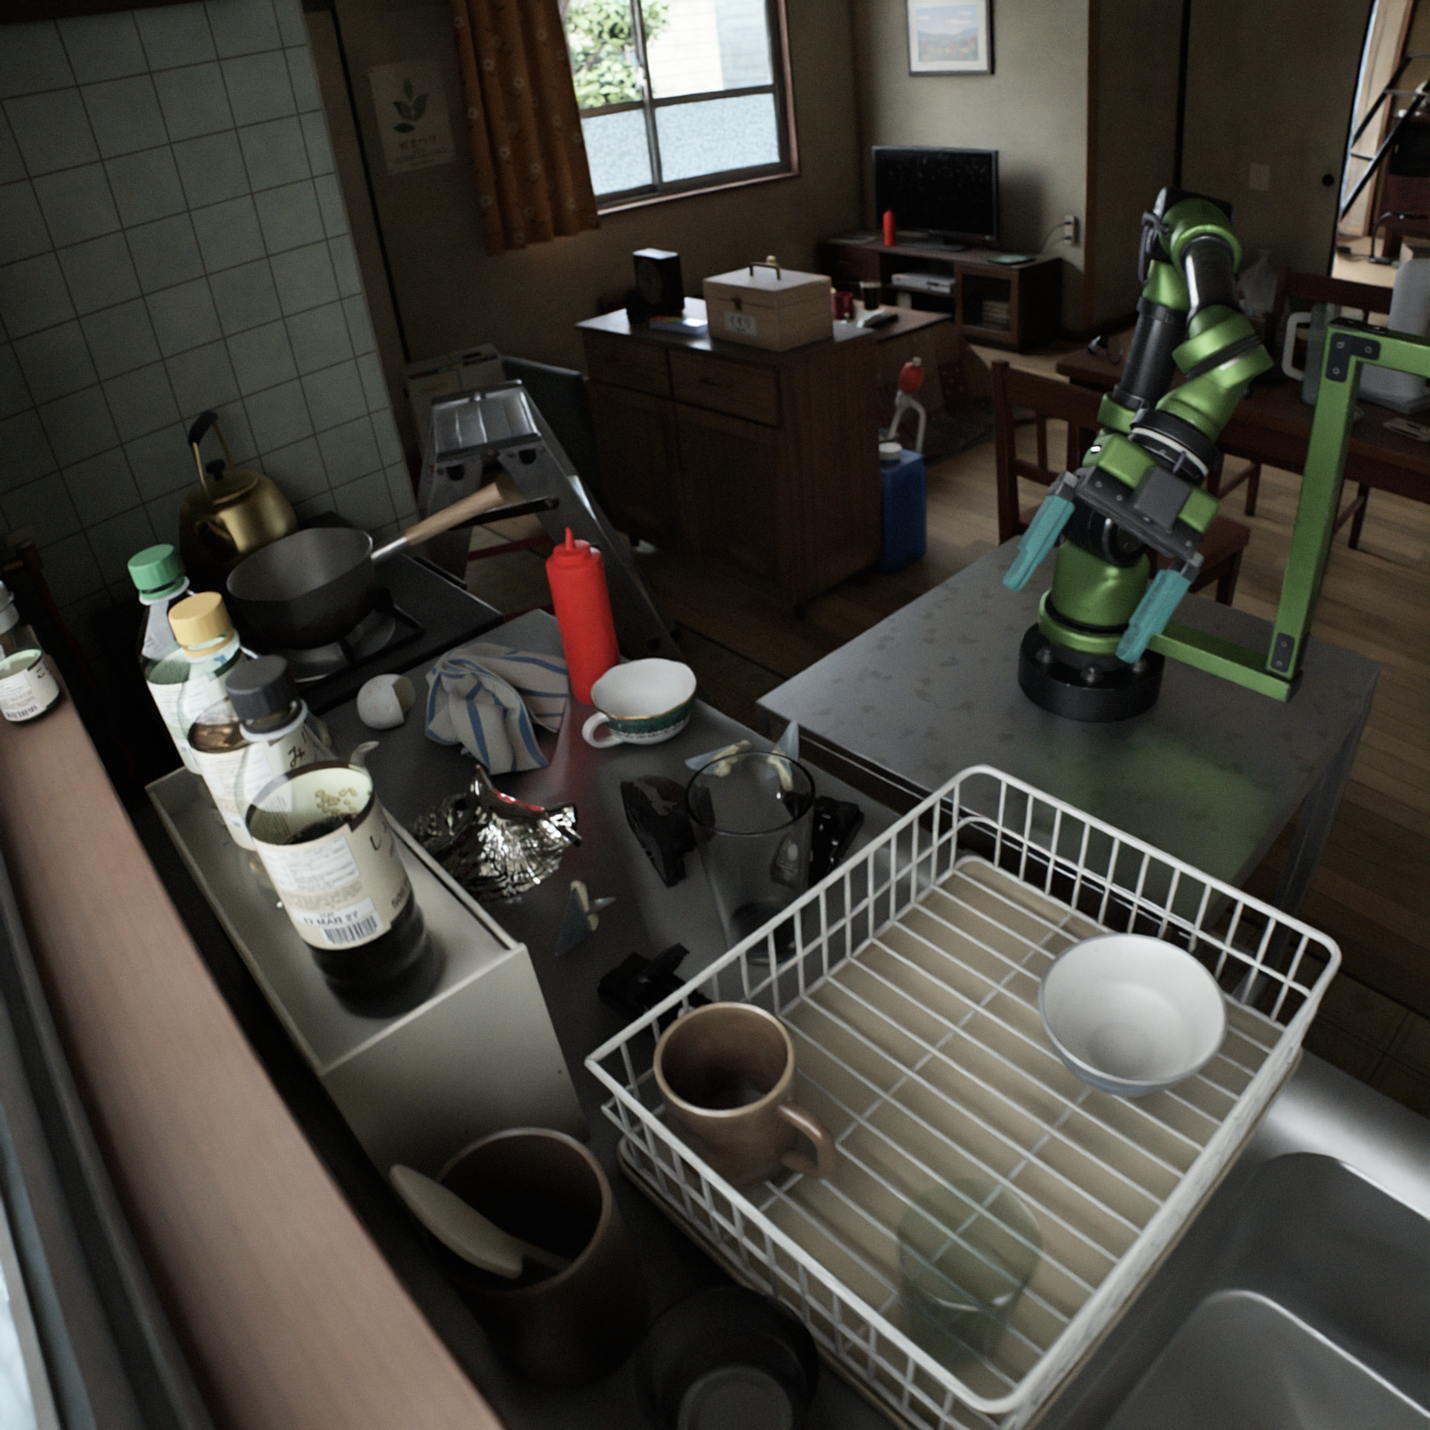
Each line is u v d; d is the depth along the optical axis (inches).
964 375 150.88
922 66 174.79
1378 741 81.66
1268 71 158.91
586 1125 25.25
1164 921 26.50
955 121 176.95
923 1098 25.59
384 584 53.71
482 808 33.59
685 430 104.07
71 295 48.98
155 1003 16.34
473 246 153.45
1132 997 25.36
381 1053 19.63
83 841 20.26
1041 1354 19.00
